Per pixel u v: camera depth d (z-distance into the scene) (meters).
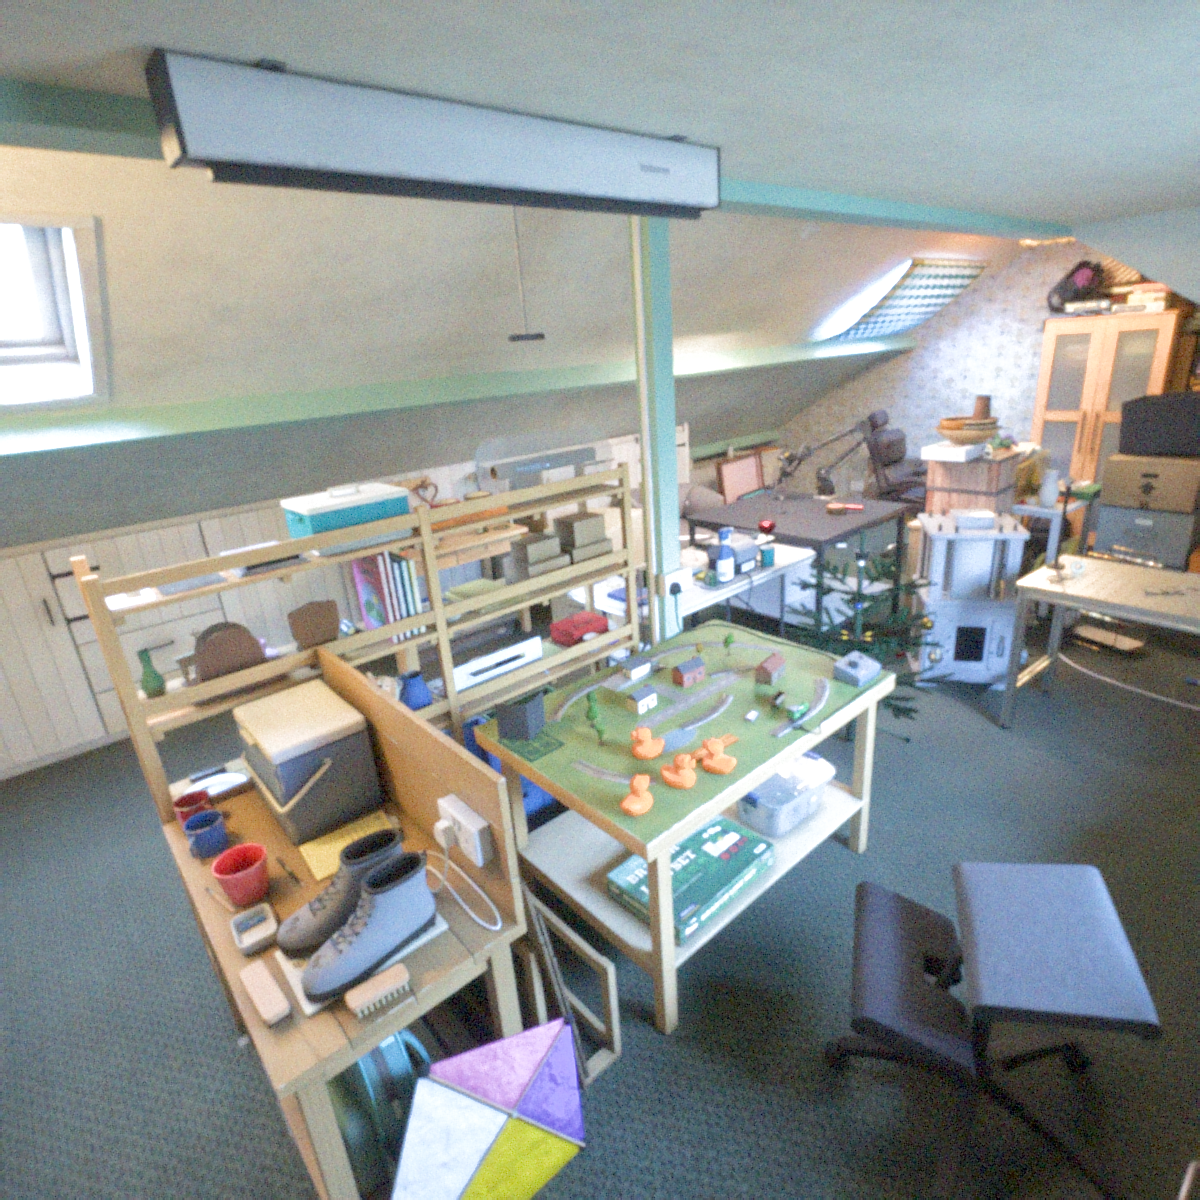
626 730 2.154
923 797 2.862
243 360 2.779
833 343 5.784
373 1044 1.287
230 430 2.953
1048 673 3.532
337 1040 1.200
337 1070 1.247
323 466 3.965
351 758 1.740
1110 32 0.939
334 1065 1.240
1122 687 3.576
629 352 4.286
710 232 3.376
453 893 1.504
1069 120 1.357
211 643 1.842
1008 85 1.123
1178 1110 1.684
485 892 1.499
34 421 2.560
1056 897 1.570
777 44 0.895
